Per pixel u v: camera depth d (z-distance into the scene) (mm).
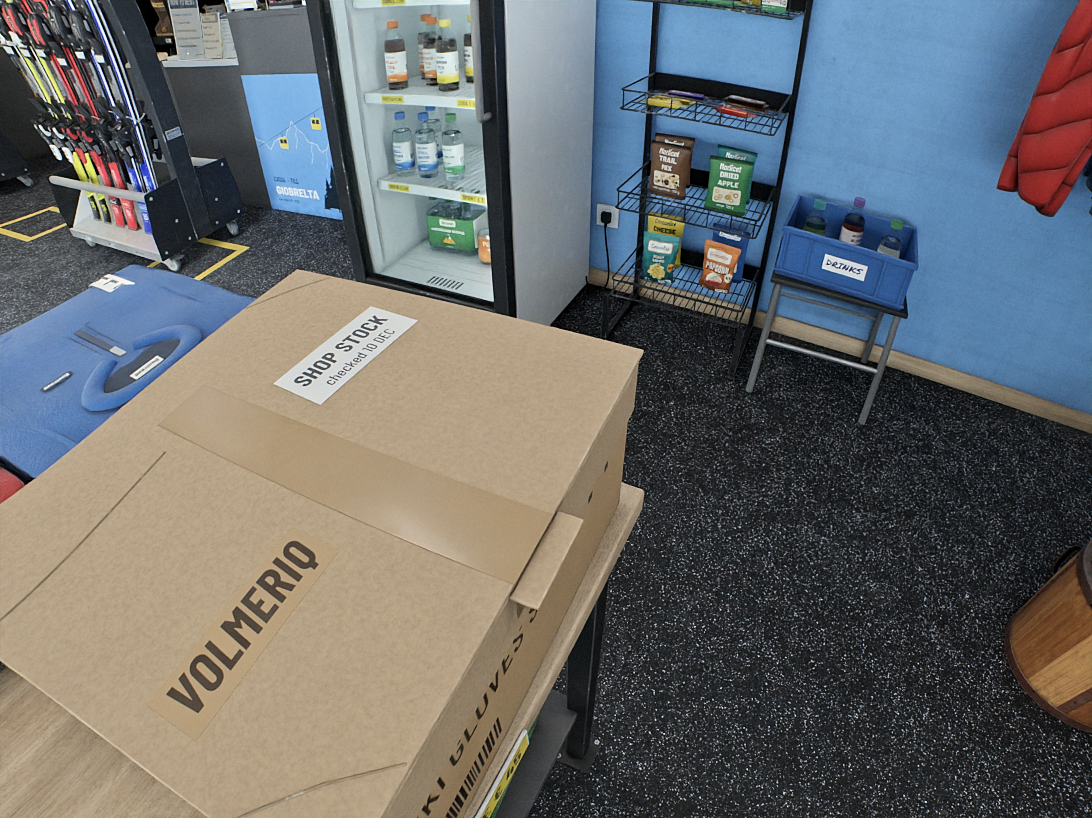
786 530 1480
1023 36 1230
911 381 1937
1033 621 1118
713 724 1119
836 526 1487
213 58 2526
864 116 1534
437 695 250
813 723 1108
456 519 323
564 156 1761
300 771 219
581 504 385
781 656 1226
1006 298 1653
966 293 1711
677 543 1454
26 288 2442
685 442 1710
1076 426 1764
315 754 225
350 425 376
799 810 979
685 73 1684
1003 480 1595
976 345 1797
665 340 2070
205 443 360
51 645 251
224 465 347
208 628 265
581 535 438
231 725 231
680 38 1617
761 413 1803
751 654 1233
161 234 2323
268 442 362
